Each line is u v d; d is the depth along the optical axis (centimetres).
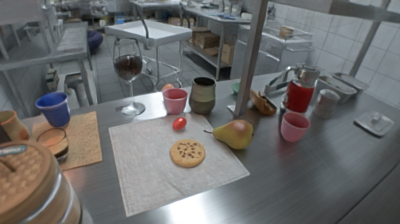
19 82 140.7
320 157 49.0
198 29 361.8
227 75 313.3
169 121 58.2
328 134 57.3
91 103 148.0
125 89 257.7
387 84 149.5
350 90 73.3
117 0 598.2
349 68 176.8
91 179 39.7
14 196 20.8
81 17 580.6
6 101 115.8
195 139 52.5
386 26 140.6
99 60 341.5
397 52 138.0
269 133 56.4
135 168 43.3
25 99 146.8
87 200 35.6
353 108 72.2
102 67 315.5
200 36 334.2
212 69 329.5
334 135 57.1
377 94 158.4
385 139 56.6
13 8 97.6
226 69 333.9
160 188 39.5
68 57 120.8
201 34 340.3
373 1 144.3
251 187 41.0
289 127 50.5
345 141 54.9
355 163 47.4
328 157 49.1
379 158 49.2
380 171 45.2
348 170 45.4
